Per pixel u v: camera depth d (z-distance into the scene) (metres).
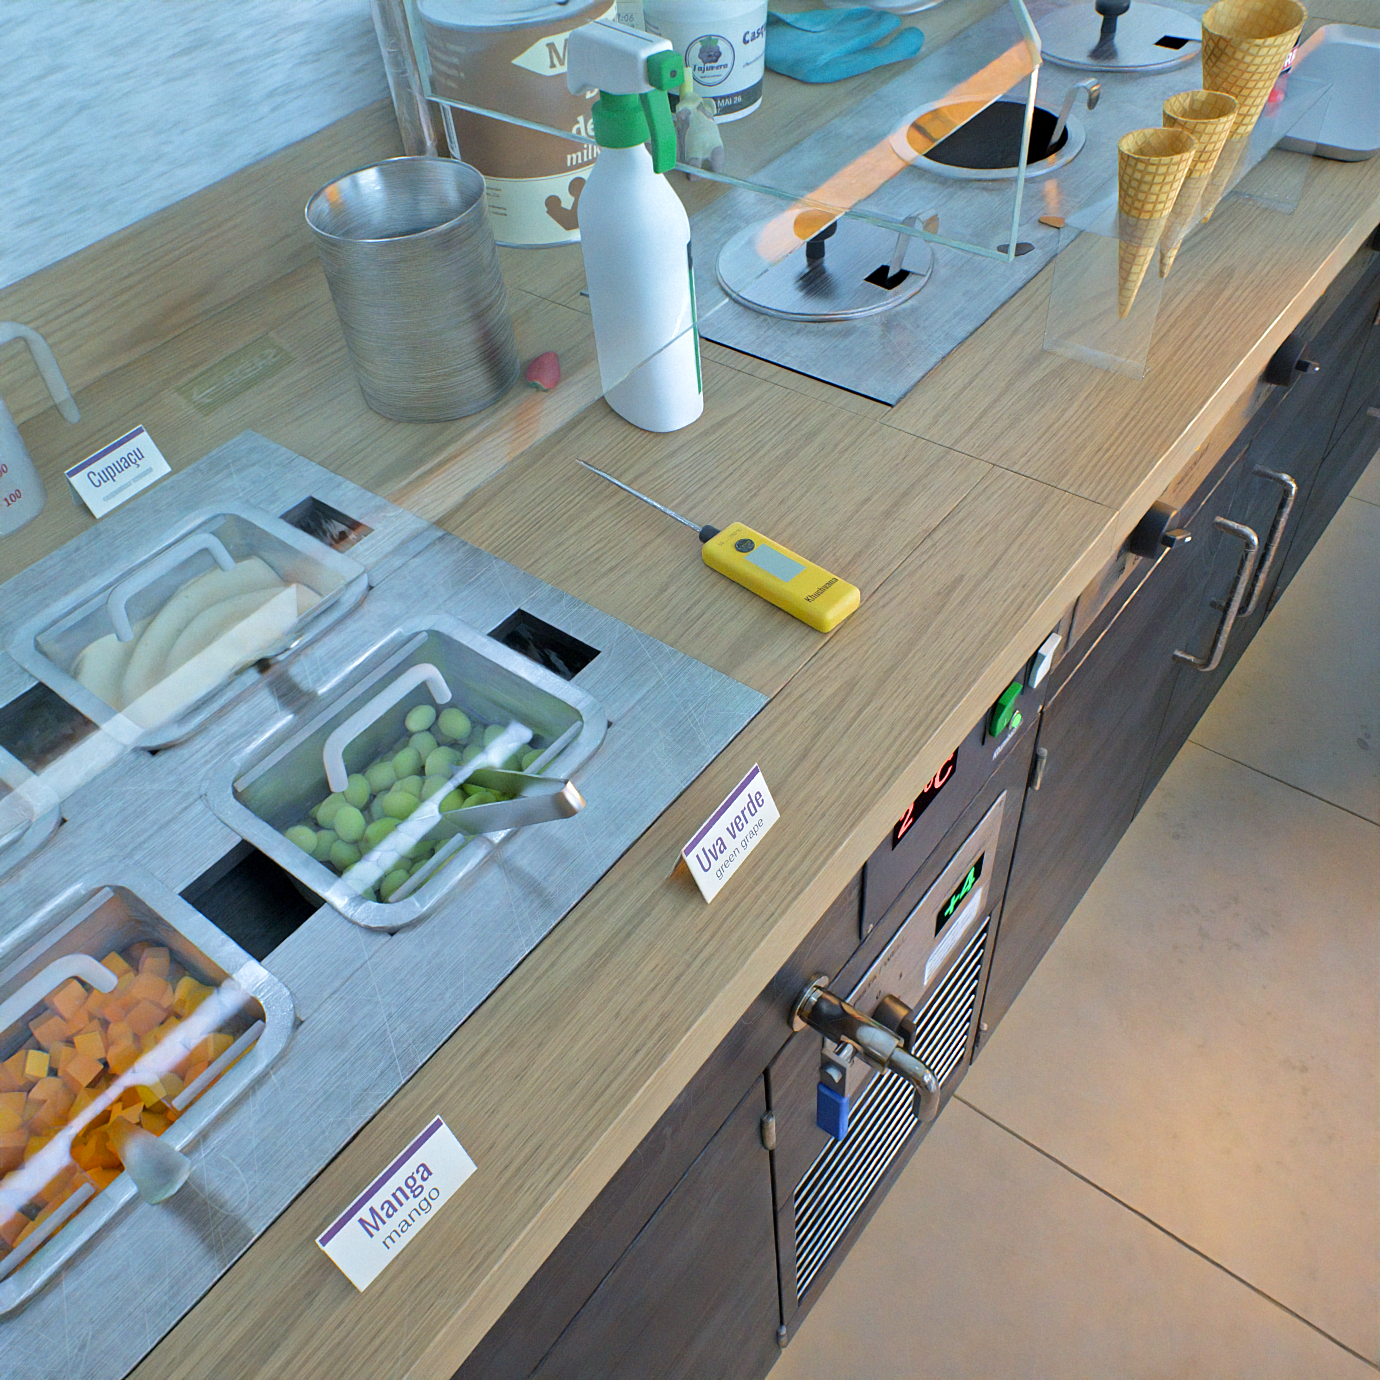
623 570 0.755
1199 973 1.520
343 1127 0.524
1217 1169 1.359
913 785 0.655
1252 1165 1.359
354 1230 0.472
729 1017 0.577
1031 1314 1.274
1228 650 1.589
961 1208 1.351
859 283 0.942
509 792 0.648
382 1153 0.517
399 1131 0.523
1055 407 0.835
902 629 0.703
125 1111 0.576
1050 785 1.050
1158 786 1.716
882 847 0.724
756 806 0.605
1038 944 1.362
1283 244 0.956
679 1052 0.543
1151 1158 1.372
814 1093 0.852
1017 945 1.256
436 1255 0.487
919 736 0.648
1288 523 1.536
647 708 0.674
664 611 0.728
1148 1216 1.331
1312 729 1.764
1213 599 1.309
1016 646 0.701
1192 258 0.952
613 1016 0.552
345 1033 0.554
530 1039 0.547
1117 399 0.836
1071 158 1.063
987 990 1.228
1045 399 0.842
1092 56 1.197
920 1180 1.375
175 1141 0.522
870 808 0.619
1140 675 1.168
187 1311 0.479
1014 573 0.727
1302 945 1.535
